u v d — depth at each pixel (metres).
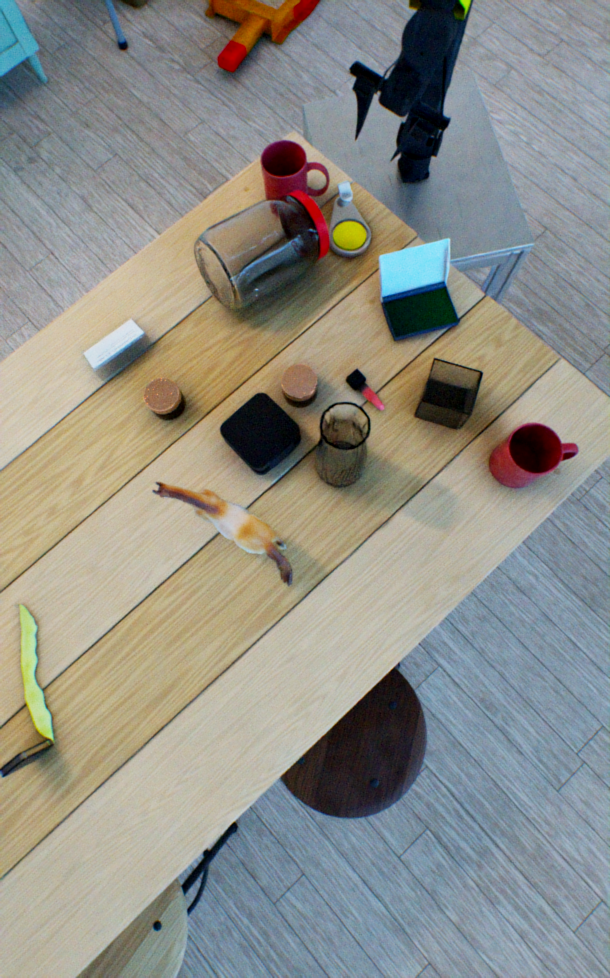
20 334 1.852
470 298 0.984
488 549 0.882
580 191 1.863
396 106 0.777
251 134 1.990
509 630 1.551
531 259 1.813
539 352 0.954
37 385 0.991
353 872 1.435
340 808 1.066
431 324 0.963
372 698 1.108
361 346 0.974
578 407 0.927
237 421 0.898
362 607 0.872
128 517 0.926
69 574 0.909
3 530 0.933
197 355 0.987
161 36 2.118
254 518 0.790
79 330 1.012
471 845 1.435
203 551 0.906
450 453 0.921
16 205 1.974
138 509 0.928
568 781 1.456
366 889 1.425
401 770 1.074
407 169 1.111
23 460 0.960
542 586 1.574
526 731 1.490
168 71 2.077
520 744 1.483
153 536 0.916
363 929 1.405
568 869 1.411
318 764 1.086
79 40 2.135
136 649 0.876
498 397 0.939
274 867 1.448
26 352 1.007
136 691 0.861
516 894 1.405
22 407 0.982
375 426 0.939
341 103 1.195
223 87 2.046
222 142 1.988
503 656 1.537
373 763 1.081
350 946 1.398
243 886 1.441
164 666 0.868
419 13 0.702
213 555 0.904
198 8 2.140
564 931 1.382
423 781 1.475
